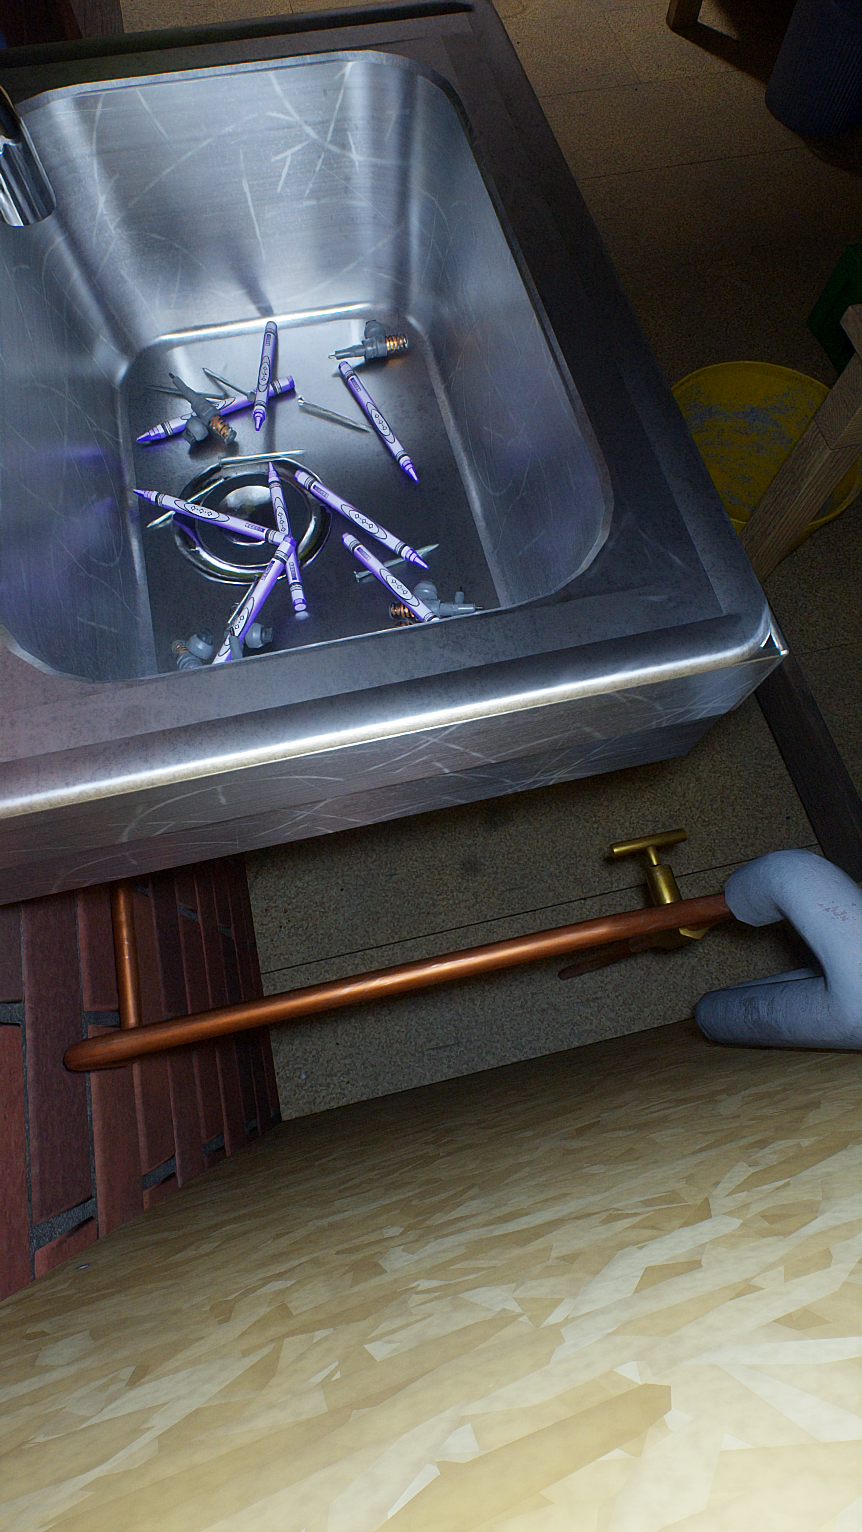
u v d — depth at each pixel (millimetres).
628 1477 108
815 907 355
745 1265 172
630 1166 290
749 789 1144
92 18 1864
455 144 348
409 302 446
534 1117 477
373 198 404
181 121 359
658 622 240
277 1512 121
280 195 396
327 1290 229
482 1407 138
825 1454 103
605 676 232
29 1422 183
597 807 1132
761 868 395
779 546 927
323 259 430
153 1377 192
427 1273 221
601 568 248
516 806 1131
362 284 446
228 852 308
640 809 1131
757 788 1144
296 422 428
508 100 337
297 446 421
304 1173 479
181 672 234
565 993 1034
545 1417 129
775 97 1718
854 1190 203
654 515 255
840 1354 126
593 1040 1012
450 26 358
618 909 1076
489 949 404
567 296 293
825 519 1001
